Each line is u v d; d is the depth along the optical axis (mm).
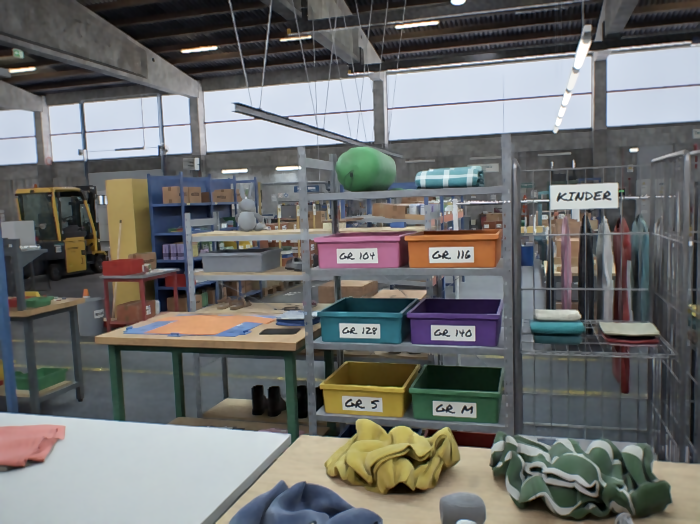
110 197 8502
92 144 31154
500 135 25647
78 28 21456
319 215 15207
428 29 23654
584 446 3427
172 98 29674
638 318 3374
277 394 4236
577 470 1302
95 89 30648
